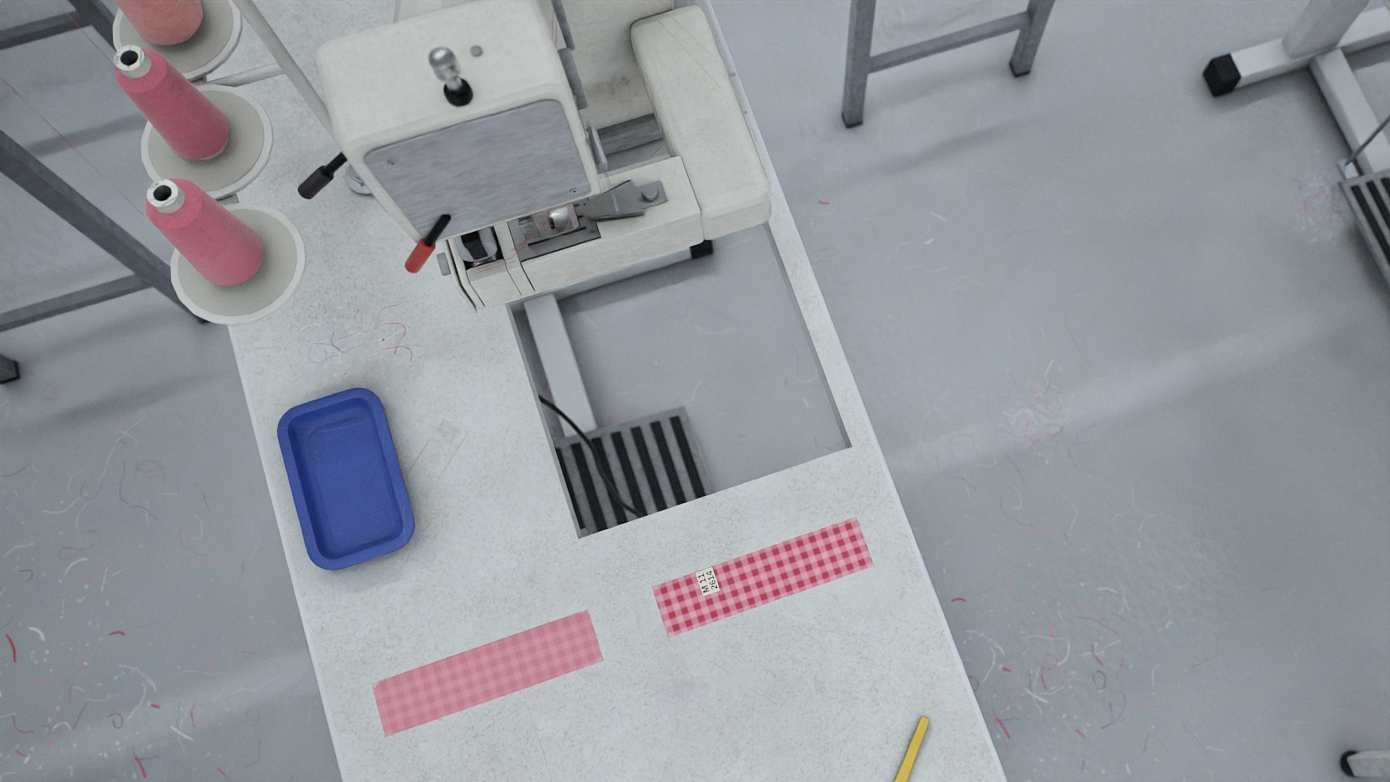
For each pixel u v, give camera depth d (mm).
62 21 1845
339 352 1102
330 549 1048
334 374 1097
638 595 1057
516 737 1022
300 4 1192
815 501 1084
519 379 1102
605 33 1016
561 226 955
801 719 1035
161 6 904
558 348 1866
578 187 844
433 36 728
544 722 1026
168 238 826
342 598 1046
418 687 1027
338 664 1031
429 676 1030
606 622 1049
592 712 1030
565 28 804
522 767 1016
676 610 1053
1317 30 1979
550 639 1042
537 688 1033
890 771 1027
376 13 1193
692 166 977
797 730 1033
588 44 1021
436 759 1015
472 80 721
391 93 717
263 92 1166
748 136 989
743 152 982
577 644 1042
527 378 1103
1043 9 1886
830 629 1056
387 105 715
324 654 1033
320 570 1051
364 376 1097
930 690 1046
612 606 1053
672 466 1814
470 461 1081
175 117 867
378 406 1068
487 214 836
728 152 981
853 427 1103
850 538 1075
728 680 1041
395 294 1119
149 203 809
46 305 1728
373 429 1079
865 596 1064
